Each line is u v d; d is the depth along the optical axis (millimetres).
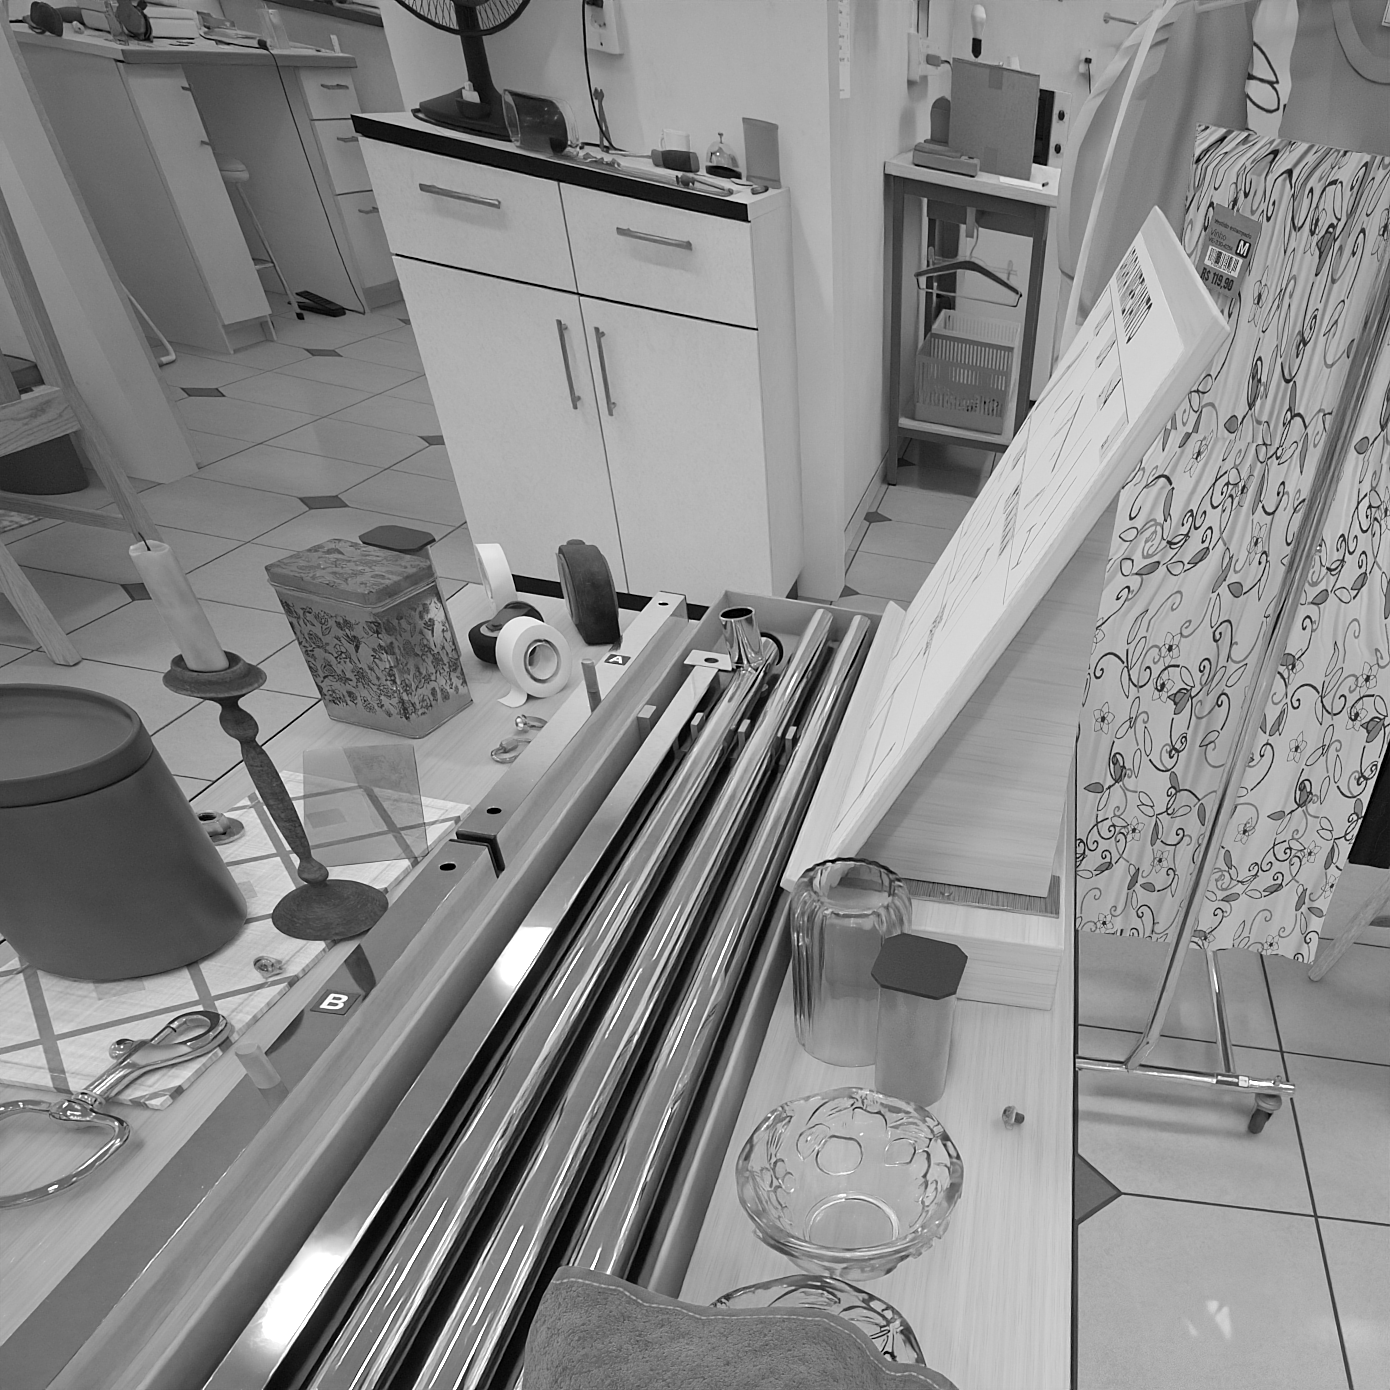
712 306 2188
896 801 549
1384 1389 1356
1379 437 967
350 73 4466
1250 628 1097
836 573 2976
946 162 3260
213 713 2130
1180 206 894
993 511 638
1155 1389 1311
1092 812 1273
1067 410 560
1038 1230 486
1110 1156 1590
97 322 2678
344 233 4360
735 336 2223
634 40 2219
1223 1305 1418
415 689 704
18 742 469
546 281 2177
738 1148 496
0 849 450
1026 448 643
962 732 517
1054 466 506
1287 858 1309
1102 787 1248
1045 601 467
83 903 476
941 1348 434
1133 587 1072
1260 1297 1436
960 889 586
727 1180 482
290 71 4026
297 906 554
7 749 464
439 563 2827
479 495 2486
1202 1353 1358
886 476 4010
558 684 791
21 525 2588
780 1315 348
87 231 2634
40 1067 469
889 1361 363
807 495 2827
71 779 447
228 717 482
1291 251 873
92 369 2729
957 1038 574
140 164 3467
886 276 3532
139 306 3568
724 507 2473
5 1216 419
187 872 505
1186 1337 1373
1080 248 1128
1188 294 412
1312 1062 1818
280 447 3257
